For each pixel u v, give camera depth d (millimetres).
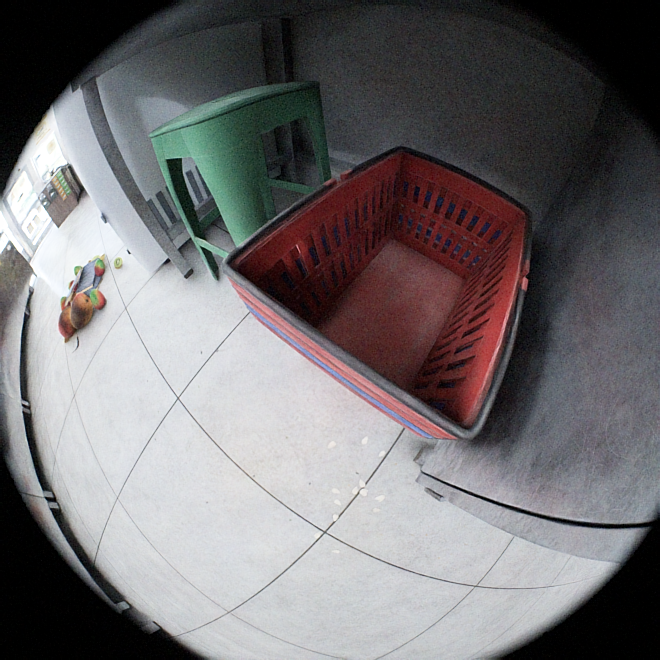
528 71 118
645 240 52
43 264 839
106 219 320
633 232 68
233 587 228
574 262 183
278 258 279
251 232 329
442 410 218
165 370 468
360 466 398
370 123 456
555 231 271
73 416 352
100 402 401
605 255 117
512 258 276
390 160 360
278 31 212
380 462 401
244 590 228
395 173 407
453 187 367
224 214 296
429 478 263
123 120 178
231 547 291
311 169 718
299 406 450
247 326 527
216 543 290
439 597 222
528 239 254
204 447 397
